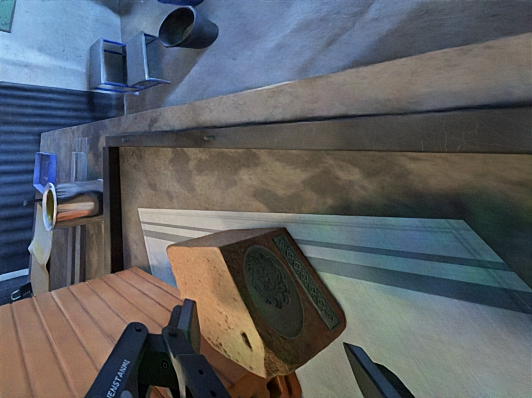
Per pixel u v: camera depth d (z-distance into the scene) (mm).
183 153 328
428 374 133
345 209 175
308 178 198
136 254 385
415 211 147
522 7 483
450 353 128
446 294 132
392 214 155
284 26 897
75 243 603
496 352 118
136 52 1490
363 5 704
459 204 134
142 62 1406
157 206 358
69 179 743
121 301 276
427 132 132
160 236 341
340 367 164
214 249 167
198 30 1078
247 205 239
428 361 134
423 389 134
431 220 141
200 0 1292
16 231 1248
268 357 130
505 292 118
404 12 628
